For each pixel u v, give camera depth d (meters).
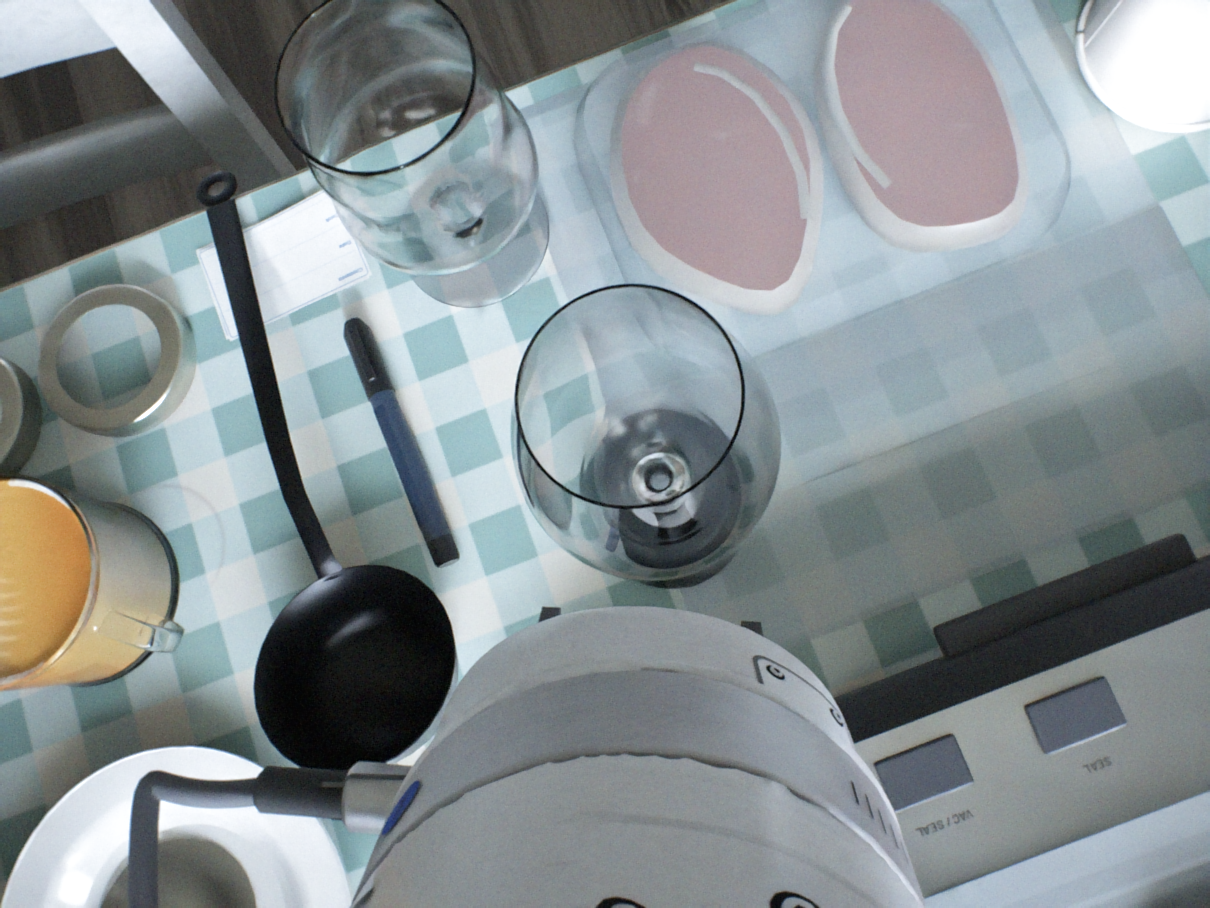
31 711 0.497
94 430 0.507
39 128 1.431
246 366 0.491
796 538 0.479
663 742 0.126
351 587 0.472
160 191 1.393
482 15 1.399
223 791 0.174
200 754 0.466
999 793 0.371
